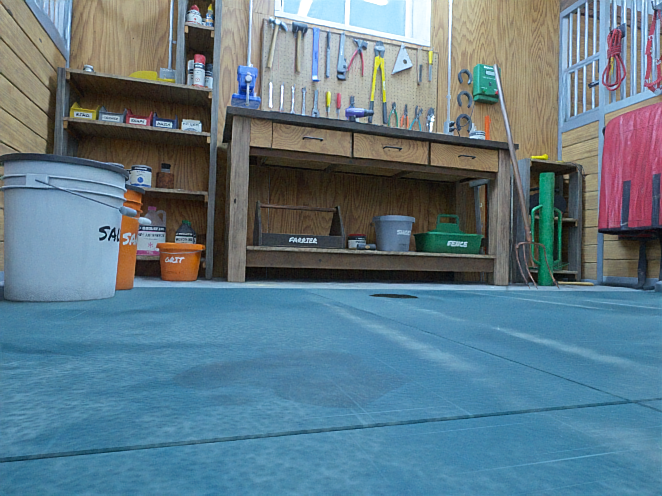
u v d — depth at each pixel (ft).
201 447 0.908
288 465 0.840
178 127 8.517
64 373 1.430
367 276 9.747
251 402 1.196
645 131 8.315
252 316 2.964
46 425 0.996
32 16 6.407
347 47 9.622
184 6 7.800
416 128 10.100
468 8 10.691
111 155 8.226
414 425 1.066
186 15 7.942
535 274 11.143
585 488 0.786
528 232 7.928
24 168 3.431
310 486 0.765
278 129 7.309
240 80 7.065
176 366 1.563
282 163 8.633
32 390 1.245
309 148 7.465
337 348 1.967
